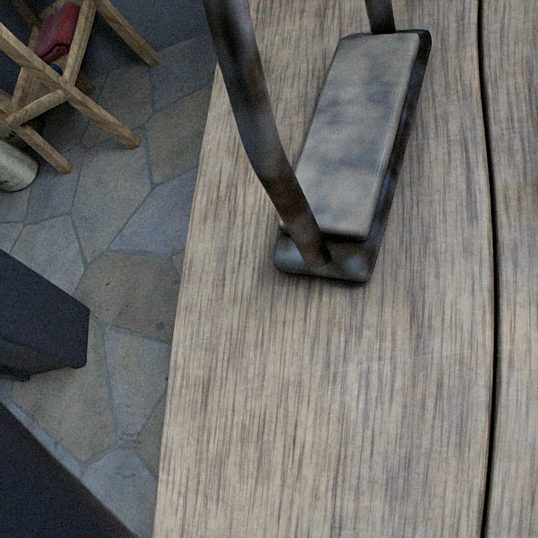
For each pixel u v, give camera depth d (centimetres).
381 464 17.8
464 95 16.1
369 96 16.1
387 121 15.8
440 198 16.8
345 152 16.6
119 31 118.1
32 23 114.1
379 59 15.9
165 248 127.6
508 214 15.7
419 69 16.0
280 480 19.6
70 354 131.1
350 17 18.3
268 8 20.4
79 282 142.1
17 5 108.8
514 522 15.7
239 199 20.7
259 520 19.9
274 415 19.7
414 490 17.3
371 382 18.0
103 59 138.2
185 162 126.1
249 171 20.5
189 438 21.5
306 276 19.3
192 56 127.7
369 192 16.2
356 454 18.3
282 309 19.7
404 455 17.5
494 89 15.6
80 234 143.3
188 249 21.8
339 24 18.6
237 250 20.7
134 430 129.9
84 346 137.2
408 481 17.4
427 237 17.1
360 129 16.3
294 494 19.3
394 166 16.6
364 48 16.1
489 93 15.7
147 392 128.4
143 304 130.1
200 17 119.9
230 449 20.6
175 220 126.6
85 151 146.0
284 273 19.7
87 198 143.1
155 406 127.2
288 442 19.5
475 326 16.4
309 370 19.1
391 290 17.7
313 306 19.1
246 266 20.5
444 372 16.9
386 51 15.7
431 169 16.9
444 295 16.8
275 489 19.6
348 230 16.6
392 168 16.6
